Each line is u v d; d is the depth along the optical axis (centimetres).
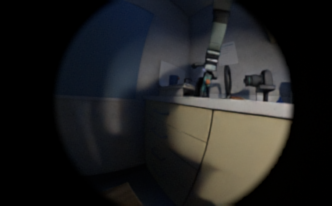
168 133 35.6
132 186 41.5
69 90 25.5
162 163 39.2
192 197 19.4
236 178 11.1
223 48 64.5
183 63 95.8
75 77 27.6
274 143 7.0
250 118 12.3
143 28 53.9
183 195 23.4
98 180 32.6
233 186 10.7
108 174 40.7
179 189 26.1
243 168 10.8
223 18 15.3
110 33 37.1
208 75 29.8
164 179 37.2
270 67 31.9
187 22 97.2
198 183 19.4
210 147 19.3
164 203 30.6
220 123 18.1
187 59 100.8
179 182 26.9
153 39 64.2
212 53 30.6
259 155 8.9
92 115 38.6
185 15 92.8
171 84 61.3
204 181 17.9
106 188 29.4
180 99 29.1
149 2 49.2
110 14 30.6
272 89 18.3
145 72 64.4
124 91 53.2
